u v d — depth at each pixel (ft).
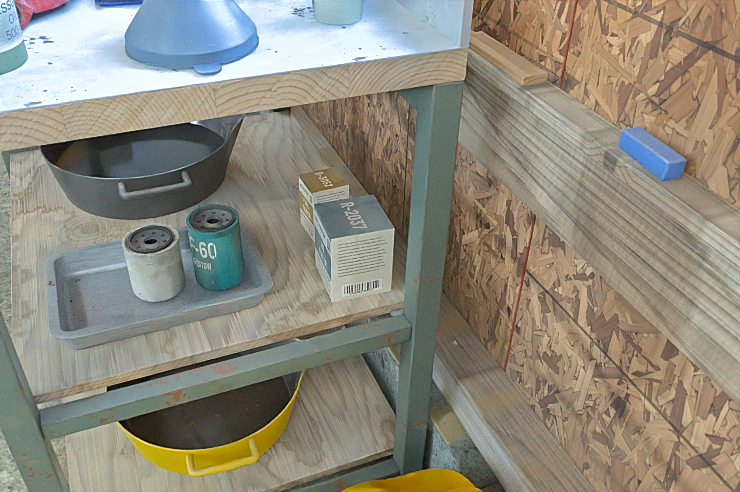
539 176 2.932
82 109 2.157
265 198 4.091
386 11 2.862
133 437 3.688
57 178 3.845
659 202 2.233
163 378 3.036
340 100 5.377
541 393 3.497
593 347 3.007
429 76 2.573
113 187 3.679
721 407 2.387
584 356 3.083
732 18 2.023
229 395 4.324
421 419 3.766
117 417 2.945
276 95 2.381
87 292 3.366
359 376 4.492
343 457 3.990
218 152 3.919
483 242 3.727
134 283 3.262
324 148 5.802
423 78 2.568
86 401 2.923
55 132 2.164
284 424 4.033
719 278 2.145
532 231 3.270
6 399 2.655
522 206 3.295
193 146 4.282
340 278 3.289
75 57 2.408
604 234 2.617
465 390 3.715
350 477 3.957
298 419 4.203
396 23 2.747
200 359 3.100
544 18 2.839
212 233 3.161
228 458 3.775
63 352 3.061
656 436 2.740
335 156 5.698
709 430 2.463
